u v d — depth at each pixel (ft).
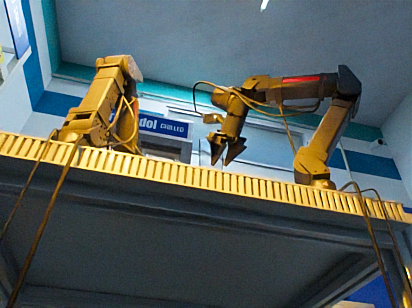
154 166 1.772
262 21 8.120
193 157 7.960
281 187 1.878
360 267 2.276
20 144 1.657
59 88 8.395
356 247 2.016
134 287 3.011
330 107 2.715
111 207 1.802
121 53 8.883
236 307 3.323
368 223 1.718
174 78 9.419
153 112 8.628
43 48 7.717
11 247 2.493
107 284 2.978
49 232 2.304
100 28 8.379
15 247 2.491
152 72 9.293
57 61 8.765
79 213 2.110
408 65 8.886
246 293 3.036
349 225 2.007
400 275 1.959
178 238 2.311
